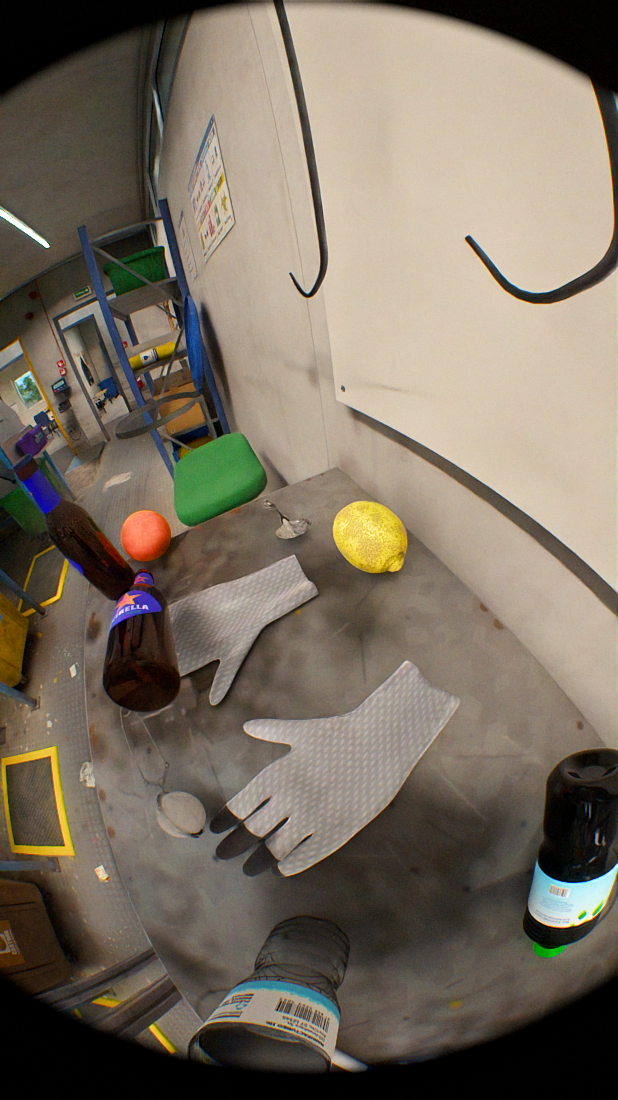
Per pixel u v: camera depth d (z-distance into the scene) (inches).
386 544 11.03
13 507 66.60
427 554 13.14
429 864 4.59
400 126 2.20
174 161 14.50
